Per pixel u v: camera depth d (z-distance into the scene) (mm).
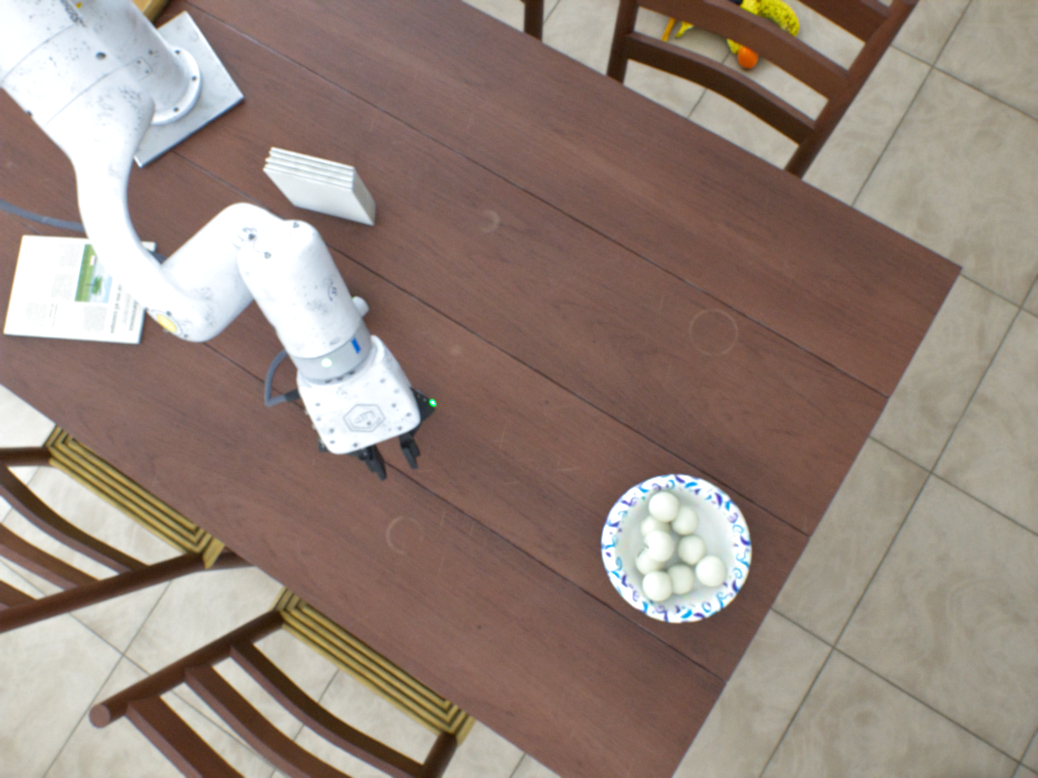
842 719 1615
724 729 1629
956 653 1620
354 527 1009
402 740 1674
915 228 1780
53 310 1086
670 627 959
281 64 1132
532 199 1067
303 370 697
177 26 1146
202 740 916
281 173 973
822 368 999
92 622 1768
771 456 985
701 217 1045
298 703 1105
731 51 1889
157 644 1748
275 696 1097
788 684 1635
